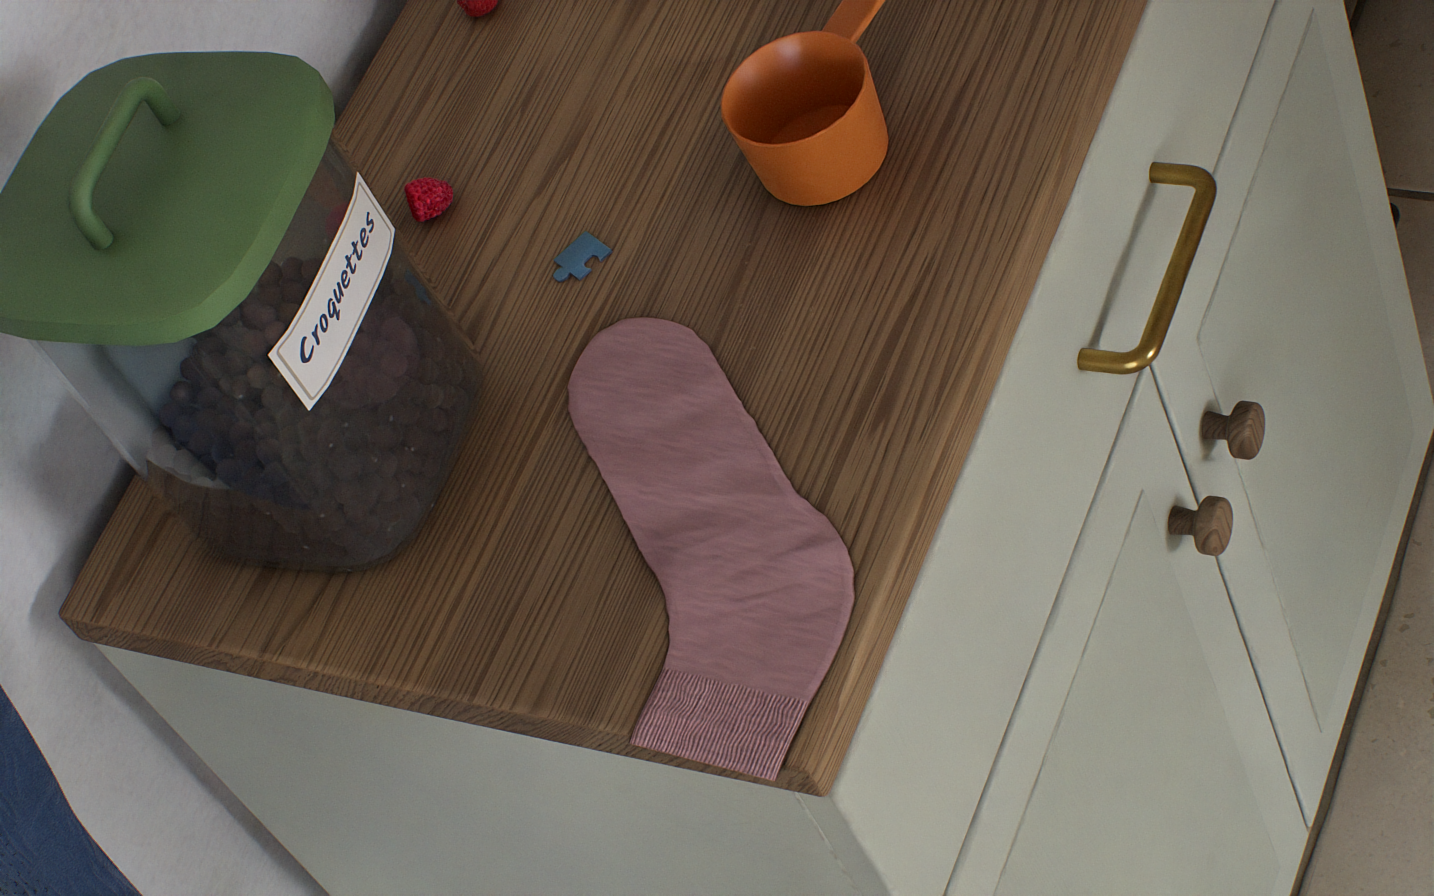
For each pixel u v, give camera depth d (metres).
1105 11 1.315
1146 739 1.473
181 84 1.192
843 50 1.298
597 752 1.200
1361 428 1.772
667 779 1.194
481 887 1.424
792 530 1.189
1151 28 1.353
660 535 1.213
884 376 1.226
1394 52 2.313
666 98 1.385
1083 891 1.417
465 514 1.264
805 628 1.156
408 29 1.490
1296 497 1.662
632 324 1.295
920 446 1.195
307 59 1.470
